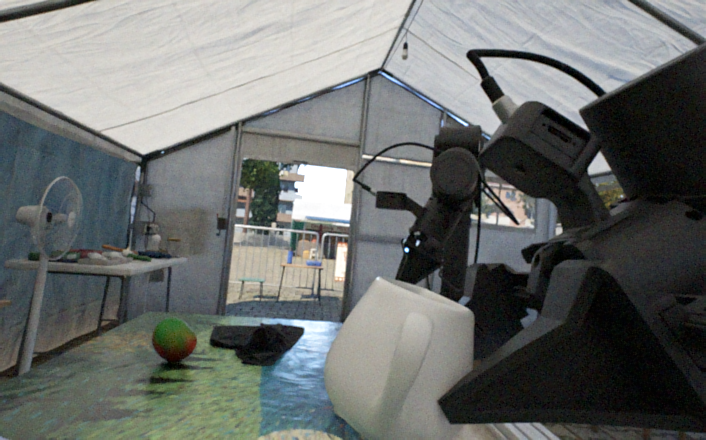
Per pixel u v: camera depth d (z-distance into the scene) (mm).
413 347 131
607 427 2178
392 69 3757
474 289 228
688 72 162
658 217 171
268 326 915
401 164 3840
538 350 132
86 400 522
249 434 467
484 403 143
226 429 474
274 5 2053
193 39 2036
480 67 199
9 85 1907
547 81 2735
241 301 4909
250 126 3634
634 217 176
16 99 1984
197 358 717
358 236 3727
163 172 3488
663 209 174
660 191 182
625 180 197
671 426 120
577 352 139
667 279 160
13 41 1657
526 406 138
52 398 523
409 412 143
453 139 524
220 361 712
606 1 2050
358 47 3108
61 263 1905
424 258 492
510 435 487
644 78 169
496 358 141
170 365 669
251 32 2194
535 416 134
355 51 3151
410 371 130
